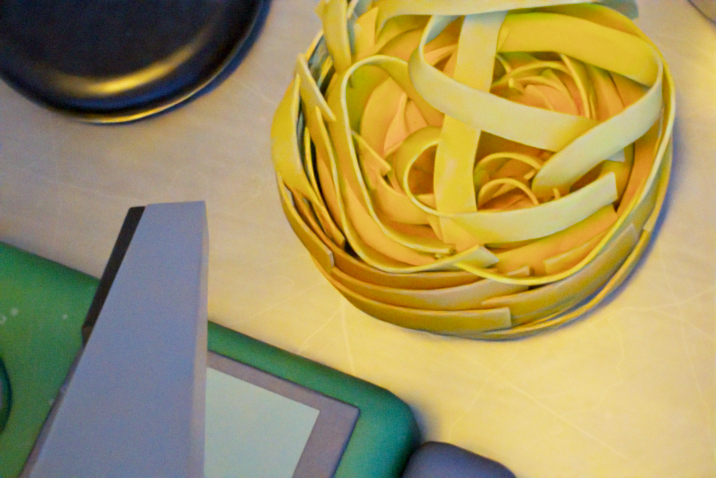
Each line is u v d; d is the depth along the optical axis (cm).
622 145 25.0
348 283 26.5
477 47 26.0
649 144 26.3
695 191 28.1
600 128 24.7
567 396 27.1
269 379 25.0
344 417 24.7
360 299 26.4
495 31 26.0
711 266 27.6
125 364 12.1
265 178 29.1
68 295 26.1
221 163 29.4
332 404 24.8
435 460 24.5
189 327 12.8
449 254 25.5
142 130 29.8
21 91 29.5
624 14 26.3
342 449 24.5
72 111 29.2
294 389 24.9
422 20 27.1
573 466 26.7
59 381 25.5
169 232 15.4
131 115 29.2
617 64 25.2
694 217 27.9
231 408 24.9
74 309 25.9
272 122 27.2
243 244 28.8
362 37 27.5
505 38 26.2
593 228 25.9
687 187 28.1
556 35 25.8
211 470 24.6
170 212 16.0
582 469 26.7
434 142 25.9
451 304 25.5
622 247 25.7
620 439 26.8
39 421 25.4
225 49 29.2
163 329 12.8
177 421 11.1
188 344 12.5
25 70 29.3
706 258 27.7
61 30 29.4
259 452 24.6
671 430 26.7
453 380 27.4
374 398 25.0
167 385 11.7
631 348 27.3
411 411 25.5
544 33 25.9
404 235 25.9
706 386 26.9
